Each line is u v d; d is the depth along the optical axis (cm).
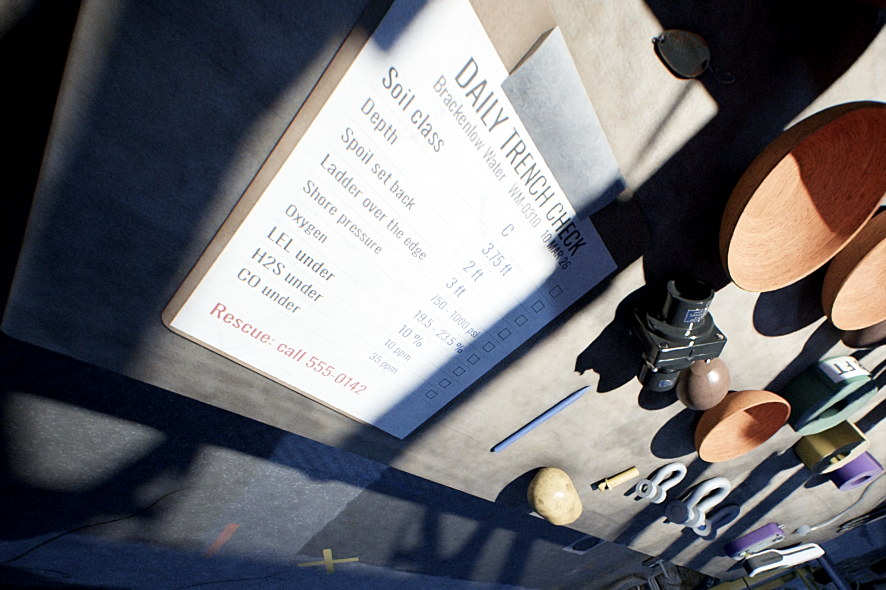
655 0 23.6
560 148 27.1
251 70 21.8
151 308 29.6
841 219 33.5
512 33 22.8
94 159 23.1
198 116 22.7
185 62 21.2
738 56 26.5
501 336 38.4
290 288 30.3
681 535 96.5
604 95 26.2
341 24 21.3
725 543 110.5
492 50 23.1
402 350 37.0
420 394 41.6
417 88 23.5
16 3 63.2
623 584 420.2
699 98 27.7
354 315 33.2
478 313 35.9
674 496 77.9
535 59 23.2
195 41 20.7
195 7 20.0
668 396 52.7
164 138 23.1
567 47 23.8
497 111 25.2
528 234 31.5
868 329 45.3
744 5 24.7
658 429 58.3
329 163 25.2
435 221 29.2
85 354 31.1
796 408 55.9
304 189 25.9
